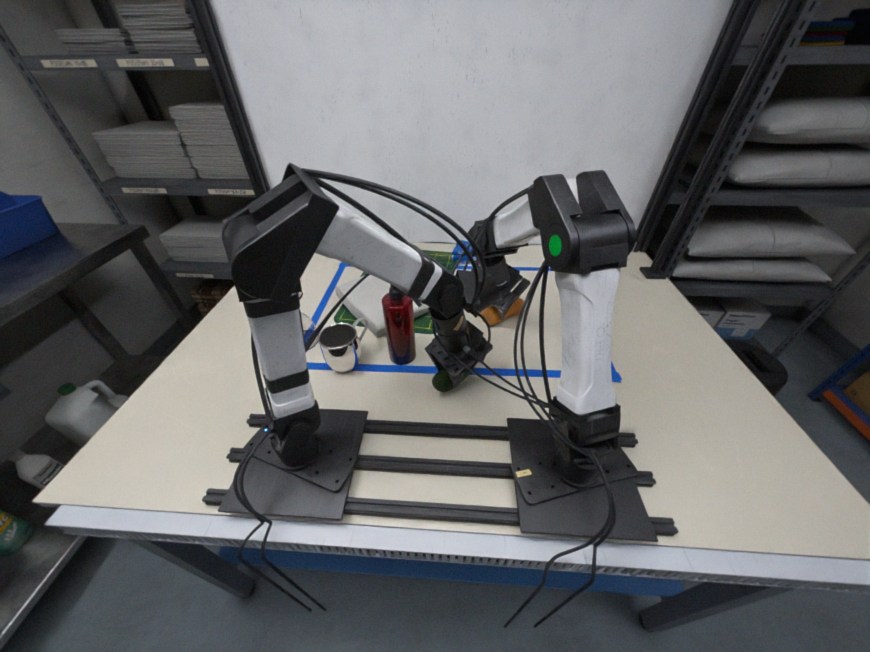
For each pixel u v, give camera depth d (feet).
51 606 3.531
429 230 4.003
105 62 3.669
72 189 4.828
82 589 3.640
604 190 1.341
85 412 3.803
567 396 1.527
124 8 3.704
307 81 3.092
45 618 3.457
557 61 2.874
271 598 3.564
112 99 5.324
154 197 6.133
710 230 4.690
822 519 1.682
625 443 1.961
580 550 1.598
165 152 4.549
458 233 3.993
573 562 1.562
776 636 3.297
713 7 2.609
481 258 1.159
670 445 1.999
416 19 2.759
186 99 5.303
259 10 2.798
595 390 1.452
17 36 4.164
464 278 1.772
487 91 3.060
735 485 1.815
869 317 5.818
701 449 1.978
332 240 1.151
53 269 3.138
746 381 2.369
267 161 3.604
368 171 3.607
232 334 2.814
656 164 3.373
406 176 3.581
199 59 3.573
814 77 4.543
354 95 3.151
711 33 2.712
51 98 4.535
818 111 3.587
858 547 1.588
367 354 2.615
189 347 2.697
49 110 4.028
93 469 1.921
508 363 2.526
